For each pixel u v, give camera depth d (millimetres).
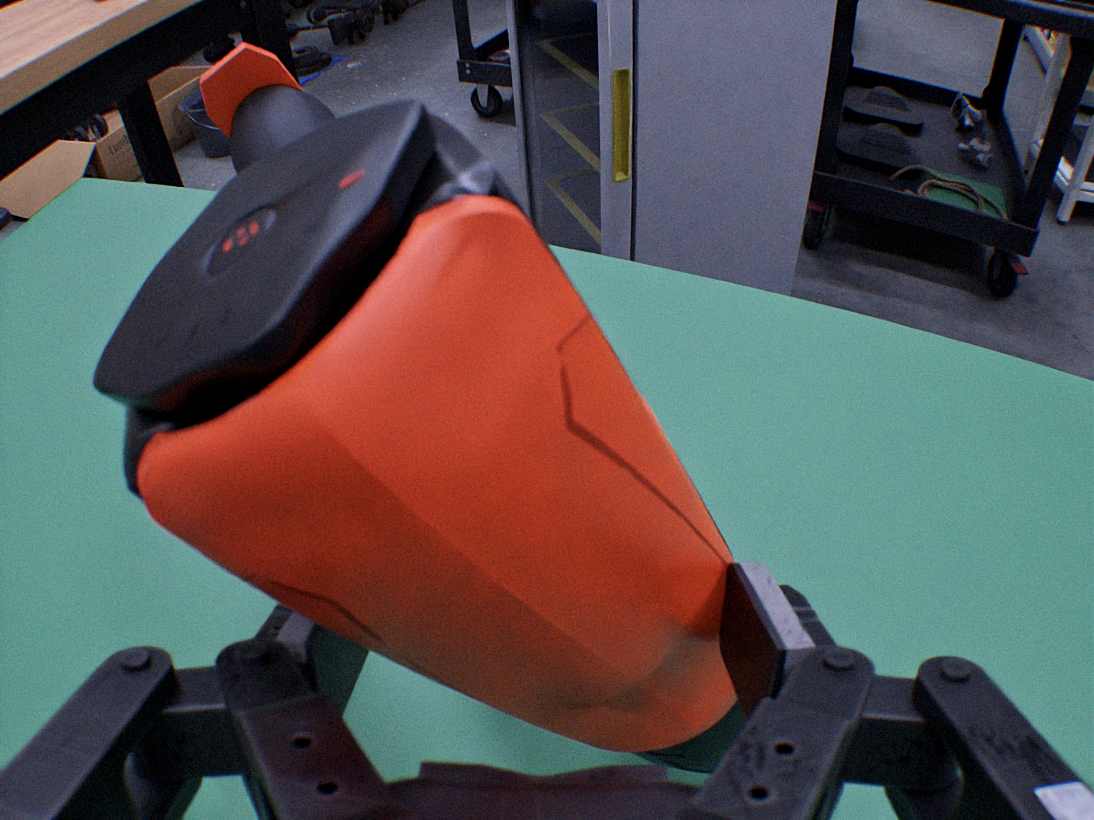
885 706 98
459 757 292
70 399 463
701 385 435
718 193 1297
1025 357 1577
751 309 481
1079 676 283
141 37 918
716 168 1255
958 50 3151
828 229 1970
